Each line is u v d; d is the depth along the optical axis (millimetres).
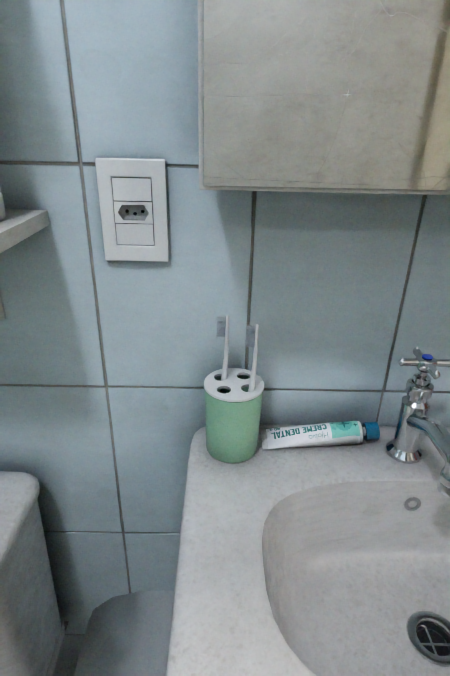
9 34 456
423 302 587
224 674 365
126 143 501
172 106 485
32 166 512
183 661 373
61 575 831
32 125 493
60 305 589
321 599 554
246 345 532
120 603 572
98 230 545
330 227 543
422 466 593
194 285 576
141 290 579
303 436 620
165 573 828
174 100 482
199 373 635
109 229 535
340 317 596
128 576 835
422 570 591
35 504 684
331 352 620
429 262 562
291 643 492
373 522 595
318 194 526
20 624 644
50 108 486
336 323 600
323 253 558
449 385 644
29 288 578
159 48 461
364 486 574
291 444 616
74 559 811
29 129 495
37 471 717
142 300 586
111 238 540
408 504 587
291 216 537
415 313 594
